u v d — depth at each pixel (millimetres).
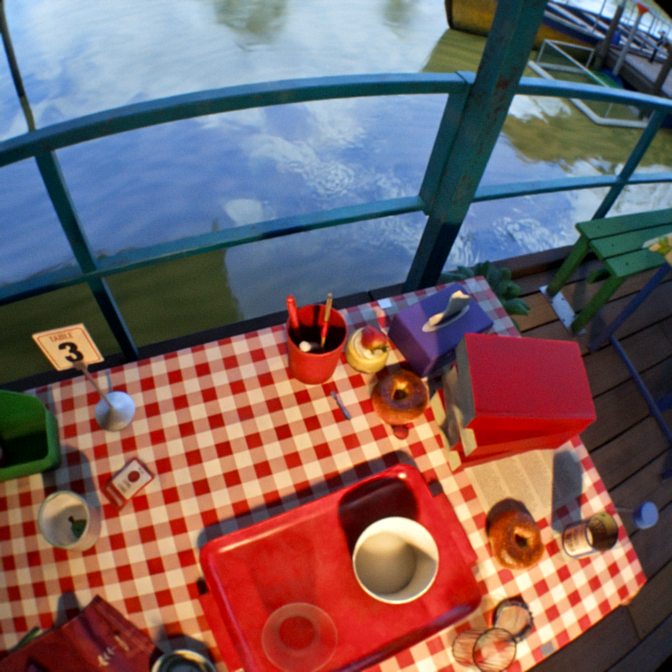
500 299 1460
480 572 638
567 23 4623
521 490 716
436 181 1297
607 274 1744
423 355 769
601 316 1935
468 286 950
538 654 563
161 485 667
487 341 655
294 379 793
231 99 877
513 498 707
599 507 706
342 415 765
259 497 676
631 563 647
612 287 1589
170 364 782
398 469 704
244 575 605
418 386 781
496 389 612
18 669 463
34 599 534
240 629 559
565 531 636
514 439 621
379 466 722
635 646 1147
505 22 831
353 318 875
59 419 701
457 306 803
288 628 569
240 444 719
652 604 1226
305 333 799
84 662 487
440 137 1211
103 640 516
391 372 820
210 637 552
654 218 1721
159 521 636
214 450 709
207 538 632
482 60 953
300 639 561
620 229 1623
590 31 4686
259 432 734
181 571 600
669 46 6627
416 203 1387
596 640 1164
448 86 1028
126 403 725
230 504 665
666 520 1412
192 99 855
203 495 667
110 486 647
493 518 686
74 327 516
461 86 1039
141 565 596
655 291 2088
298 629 569
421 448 746
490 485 717
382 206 1361
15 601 525
